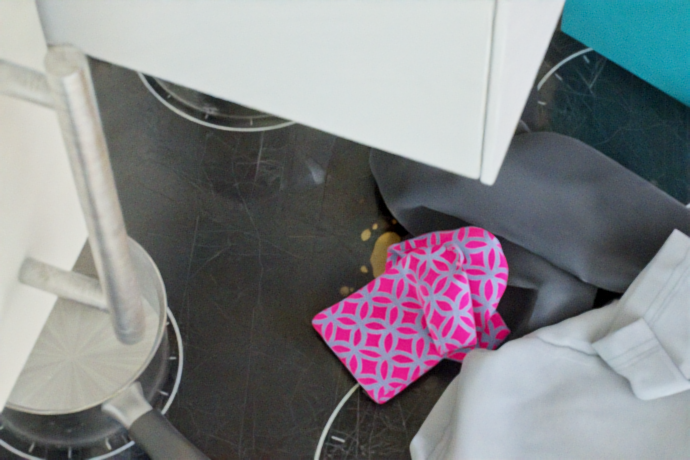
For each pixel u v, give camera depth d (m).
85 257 1.335
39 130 0.660
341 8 0.573
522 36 0.587
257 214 1.379
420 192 1.331
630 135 1.404
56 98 0.559
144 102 1.424
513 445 1.280
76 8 0.629
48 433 1.270
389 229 1.371
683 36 1.353
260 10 0.590
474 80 0.579
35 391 1.312
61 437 1.274
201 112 1.415
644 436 1.287
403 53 0.581
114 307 0.670
